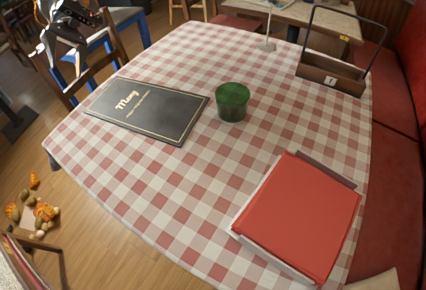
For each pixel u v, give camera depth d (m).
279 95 0.498
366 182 0.340
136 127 0.453
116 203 0.350
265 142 0.418
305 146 0.406
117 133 0.453
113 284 0.828
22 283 0.246
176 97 0.503
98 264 0.887
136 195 0.361
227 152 0.409
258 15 0.856
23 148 1.376
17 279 0.249
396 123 0.771
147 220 0.331
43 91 1.829
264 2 0.898
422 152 0.676
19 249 0.541
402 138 0.718
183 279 0.852
